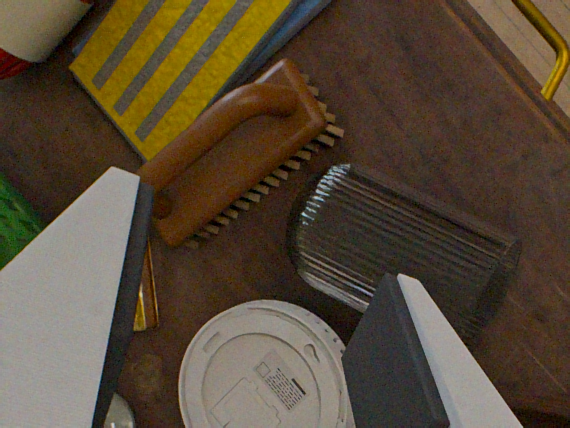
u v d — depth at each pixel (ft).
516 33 3.924
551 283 1.494
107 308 0.202
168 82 1.603
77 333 0.188
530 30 3.901
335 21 1.521
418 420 0.263
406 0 1.473
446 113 1.492
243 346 1.606
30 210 1.777
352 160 1.565
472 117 1.478
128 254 0.237
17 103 1.775
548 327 1.512
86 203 0.243
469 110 1.478
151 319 1.756
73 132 1.746
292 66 1.456
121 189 0.263
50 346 0.179
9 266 0.196
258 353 1.599
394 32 1.491
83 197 0.245
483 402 0.268
